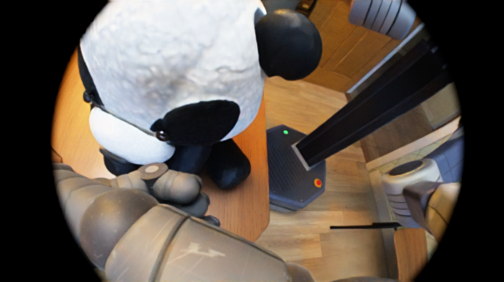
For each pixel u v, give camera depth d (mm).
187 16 97
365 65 1691
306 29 125
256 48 134
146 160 160
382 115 638
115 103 132
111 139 142
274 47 138
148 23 92
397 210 260
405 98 557
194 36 103
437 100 2784
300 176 1025
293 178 1002
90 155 273
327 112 1789
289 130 1148
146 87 116
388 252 1292
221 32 110
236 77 132
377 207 1474
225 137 183
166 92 122
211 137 167
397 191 250
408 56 505
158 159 165
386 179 271
